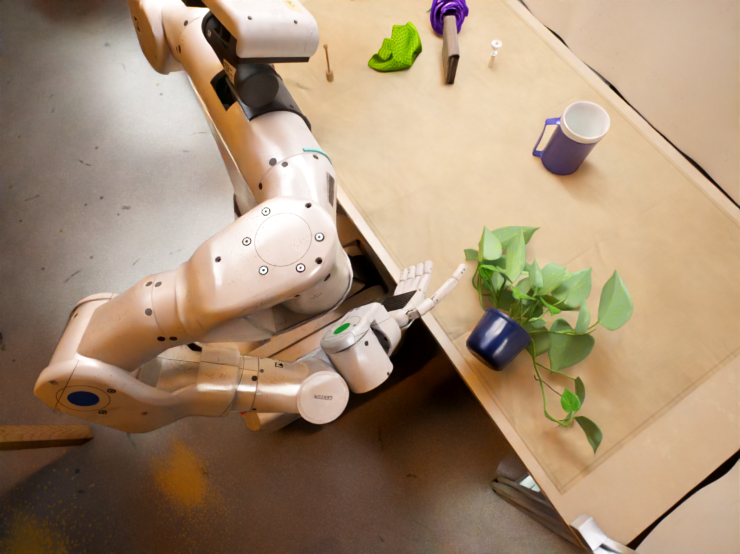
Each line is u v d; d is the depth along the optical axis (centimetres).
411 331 162.2
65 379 44.1
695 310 91.1
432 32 118.3
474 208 99.7
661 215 98.8
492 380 86.5
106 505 143.0
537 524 140.3
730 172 97.7
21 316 165.2
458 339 89.3
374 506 142.3
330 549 138.2
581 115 95.4
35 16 218.2
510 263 83.9
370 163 104.1
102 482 145.4
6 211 180.7
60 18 217.7
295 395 59.0
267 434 150.1
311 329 124.5
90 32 214.5
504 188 101.5
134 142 192.1
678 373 86.7
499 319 78.3
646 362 87.5
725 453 81.8
